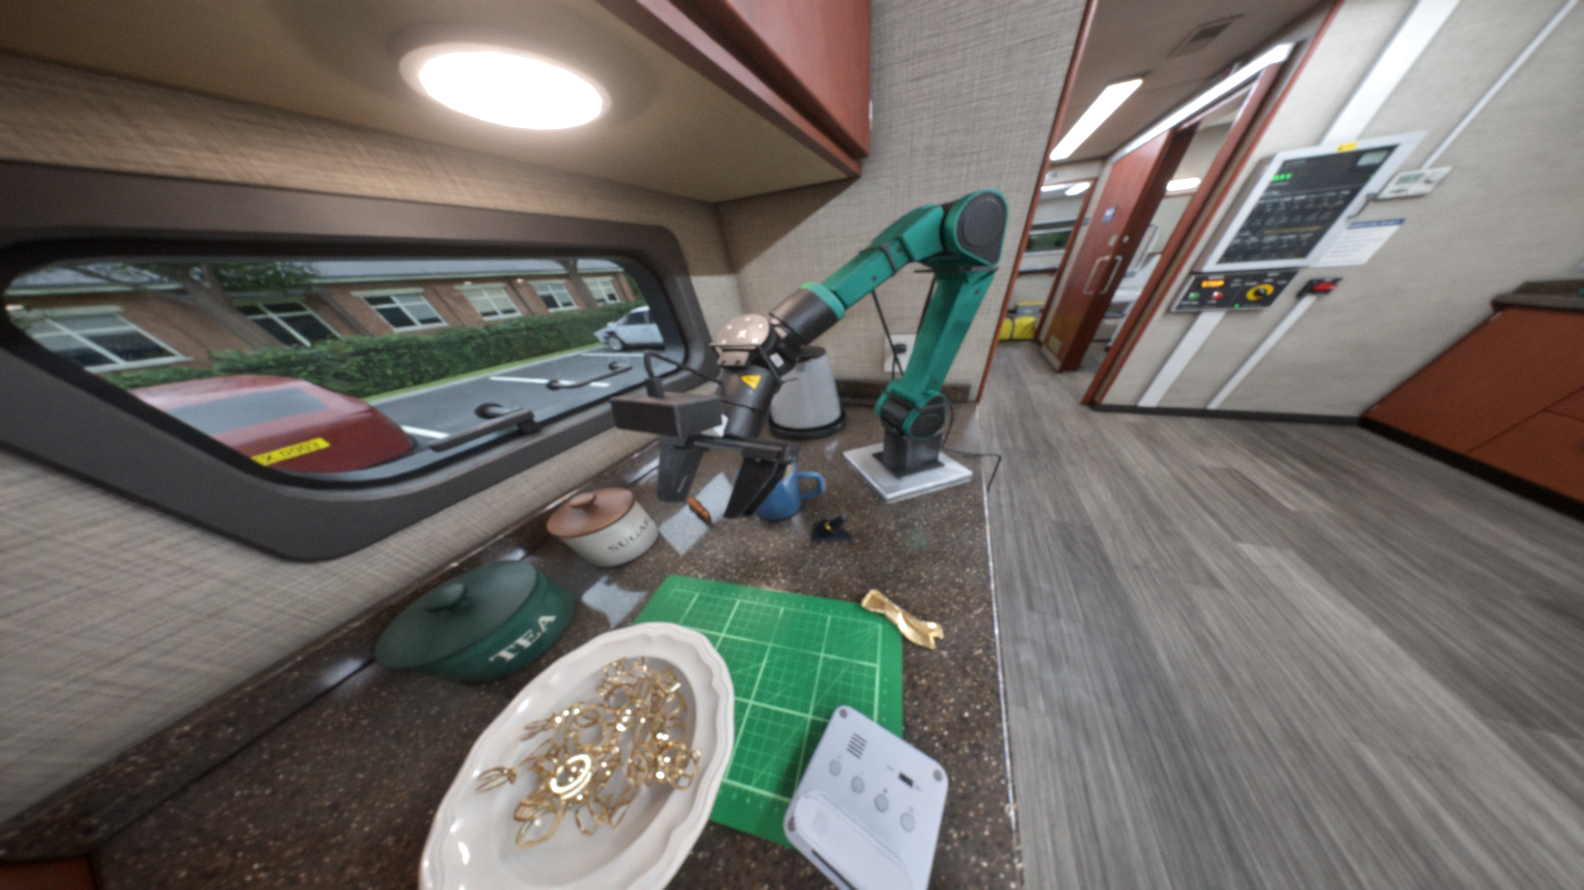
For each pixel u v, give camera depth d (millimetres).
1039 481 1641
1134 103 1861
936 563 373
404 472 354
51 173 184
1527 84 1088
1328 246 1394
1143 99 1819
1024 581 1150
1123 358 2016
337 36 182
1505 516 1233
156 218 210
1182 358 1880
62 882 203
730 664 290
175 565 237
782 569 382
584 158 381
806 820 178
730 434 296
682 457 314
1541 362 1280
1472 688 796
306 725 276
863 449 597
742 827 204
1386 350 1614
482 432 388
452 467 378
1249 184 1385
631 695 269
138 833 225
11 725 200
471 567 383
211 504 241
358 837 215
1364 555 1135
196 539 243
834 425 694
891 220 596
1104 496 1505
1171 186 2570
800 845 185
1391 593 1013
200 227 222
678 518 480
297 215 253
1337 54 1159
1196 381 1966
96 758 224
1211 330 1754
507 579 314
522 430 440
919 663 281
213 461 240
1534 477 1250
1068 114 1933
